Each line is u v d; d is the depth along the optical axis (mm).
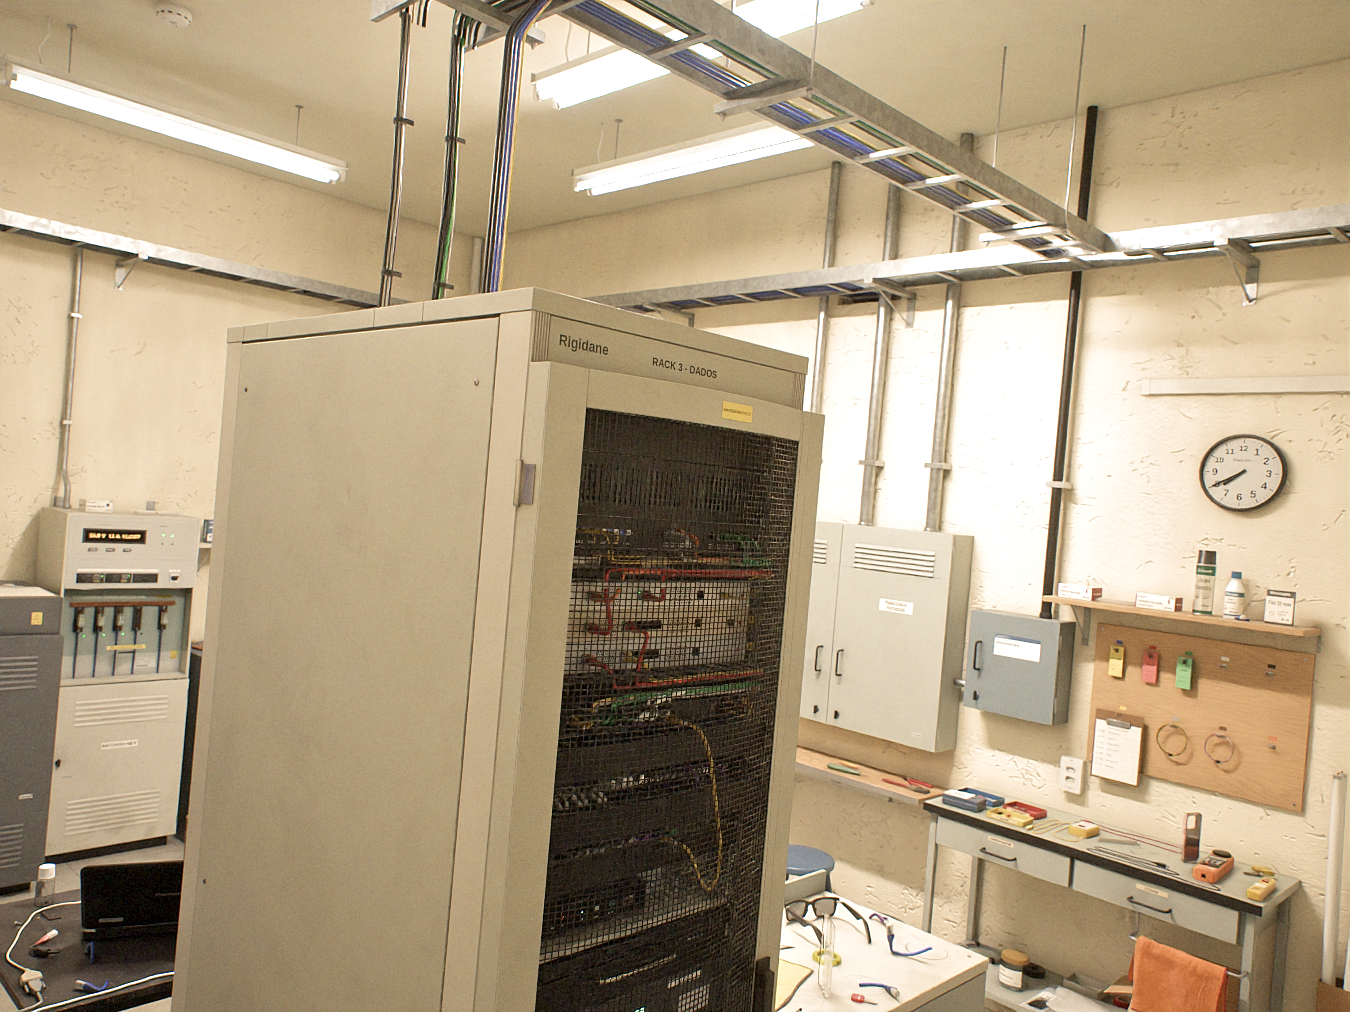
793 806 4493
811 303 4568
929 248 4162
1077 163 3751
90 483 4969
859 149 2642
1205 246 3257
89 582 4589
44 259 4776
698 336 1522
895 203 4217
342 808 1575
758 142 3566
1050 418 3768
